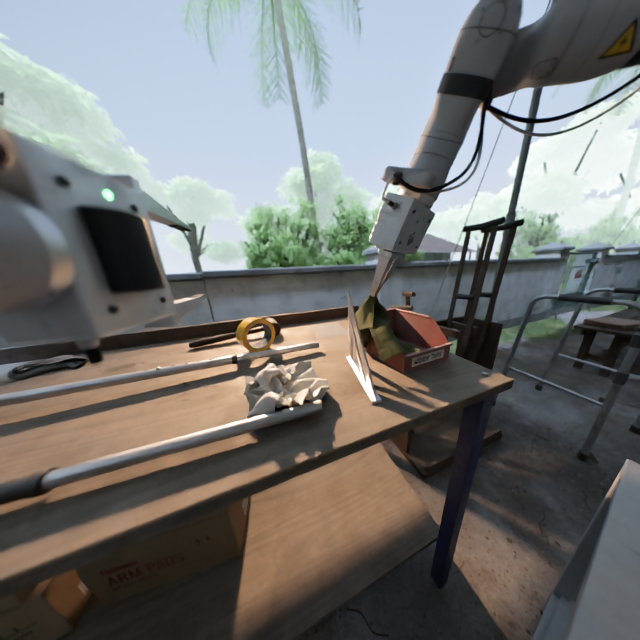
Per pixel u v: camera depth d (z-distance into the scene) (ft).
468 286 7.723
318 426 0.909
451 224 52.046
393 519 1.978
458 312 7.923
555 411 4.160
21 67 22.343
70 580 1.469
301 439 0.843
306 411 0.911
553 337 8.072
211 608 1.502
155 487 0.678
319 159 39.070
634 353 2.524
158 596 1.571
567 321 10.122
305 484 2.346
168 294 0.657
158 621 1.456
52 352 1.921
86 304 0.409
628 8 0.629
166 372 1.315
